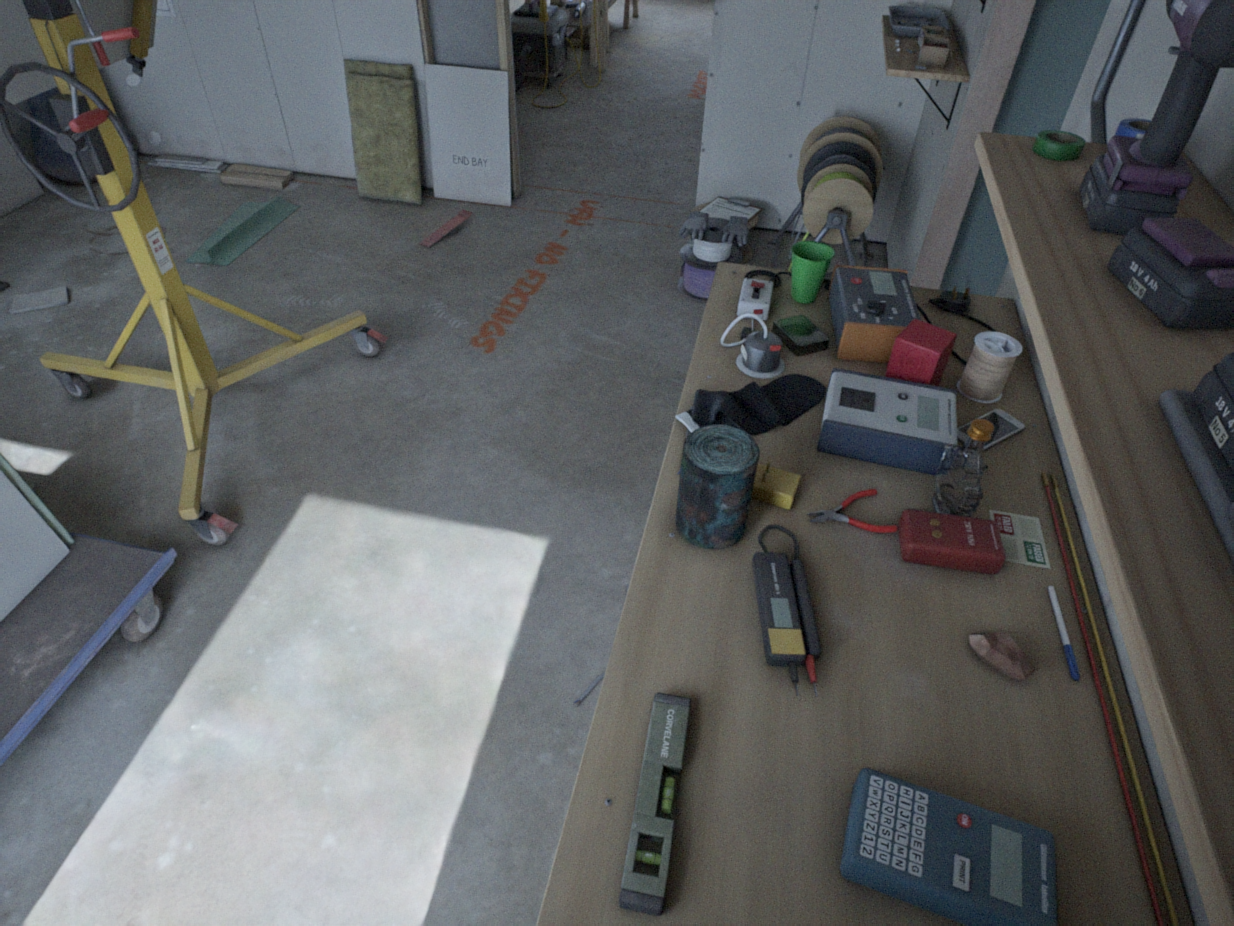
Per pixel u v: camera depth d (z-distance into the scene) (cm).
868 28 308.7
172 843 160.3
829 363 143.8
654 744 86.1
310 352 290.1
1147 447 58.2
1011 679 95.1
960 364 144.4
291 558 216.8
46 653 171.5
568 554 220.0
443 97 363.9
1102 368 65.7
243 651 194.4
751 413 131.0
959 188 259.2
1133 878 78.4
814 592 104.4
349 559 217.0
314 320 306.2
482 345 295.8
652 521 113.4
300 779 170.7
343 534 223.8
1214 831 37.3
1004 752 88.1
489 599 207.8
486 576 213.5
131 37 168.5
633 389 277.4
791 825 81.6
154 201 381.7
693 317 313.5
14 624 176.9
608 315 313.3
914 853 75.4
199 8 364.3
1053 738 89.5
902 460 121.5
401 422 261.3
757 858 79.1
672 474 120.8
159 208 376.1
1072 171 97.2
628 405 270.6
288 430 257.0
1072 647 98.7
